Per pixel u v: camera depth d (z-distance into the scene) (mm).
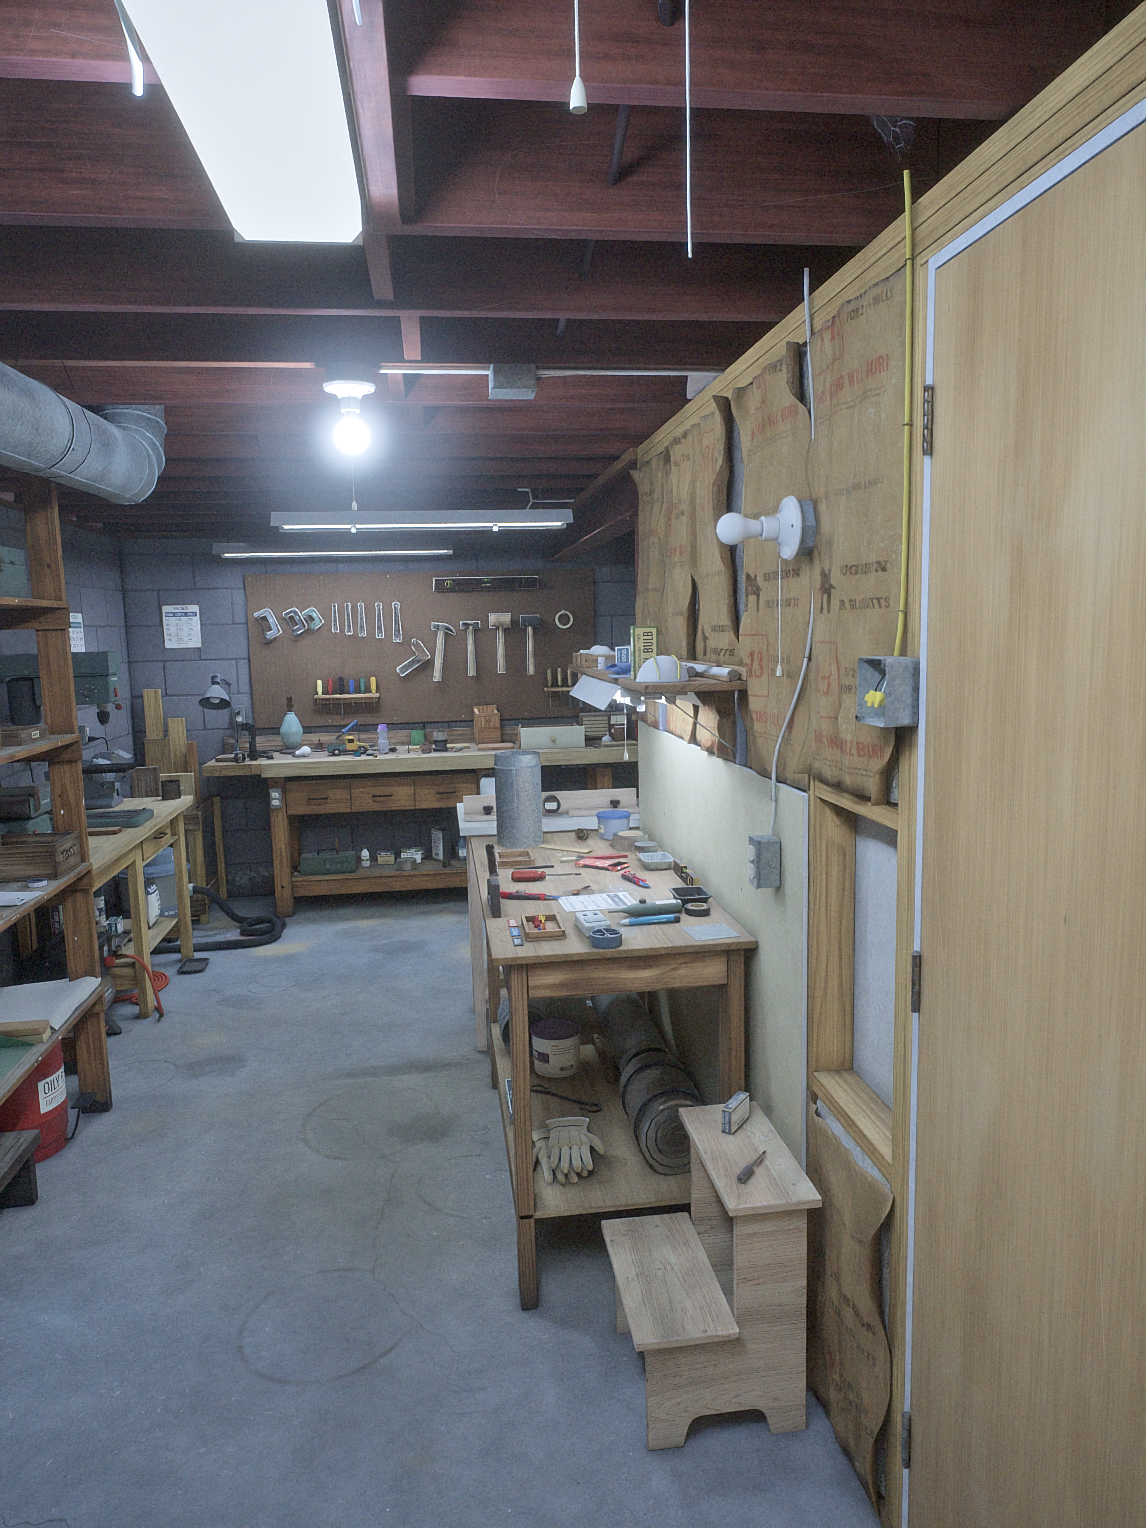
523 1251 2341
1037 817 1208
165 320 2217
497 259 1909
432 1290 2441
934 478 1418
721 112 1541
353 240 1386
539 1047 3028
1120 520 1041
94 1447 1993
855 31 1161
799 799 1992
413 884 5763
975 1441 1420
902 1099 1624
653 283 1953
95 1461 1959
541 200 1522
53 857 3046
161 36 898
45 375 2568
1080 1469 1179
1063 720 1150
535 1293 2359
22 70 1072
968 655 1348
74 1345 2282
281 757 5691
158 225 1480
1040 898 1209
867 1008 1962
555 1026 3085
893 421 1535
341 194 1233
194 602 5875
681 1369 1937
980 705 1324
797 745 2006
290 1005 4329
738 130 1548
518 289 1921
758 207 1566
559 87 1133
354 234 1373
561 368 2369
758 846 2102
